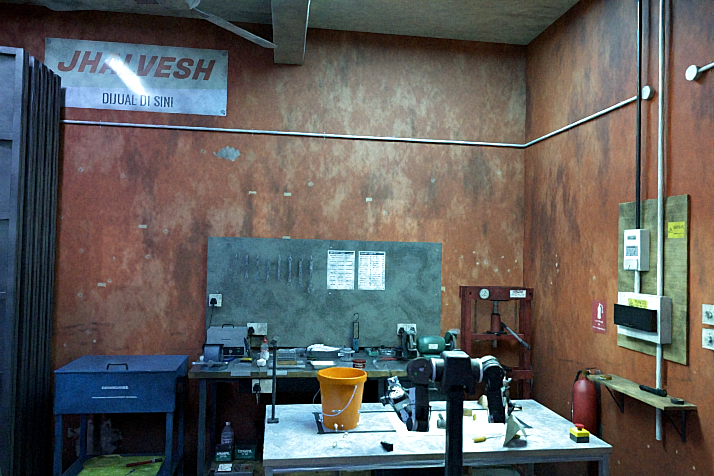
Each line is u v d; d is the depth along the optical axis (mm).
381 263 4048
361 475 3426
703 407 2405
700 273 2443
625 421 2944
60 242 3776
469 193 4203
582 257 3411
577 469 3402
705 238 2420
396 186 4123
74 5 2624
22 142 3196
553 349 3743
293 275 3955
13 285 3132
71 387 3218
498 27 3977
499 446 2510
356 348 3927
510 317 4227
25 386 3307
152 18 3898
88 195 3809
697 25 2501
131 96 3863
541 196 3979
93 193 3814
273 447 2430
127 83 3861
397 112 4137
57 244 3773
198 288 3900
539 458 2503
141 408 3271
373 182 4098
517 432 2713
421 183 4151
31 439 3407
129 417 3813
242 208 3957
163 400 3290
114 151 3840
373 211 4093
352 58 4097
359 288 4018
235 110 3966
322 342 3973
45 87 3469
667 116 2683
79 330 3780
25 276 3269
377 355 3822
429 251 4103
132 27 3877
